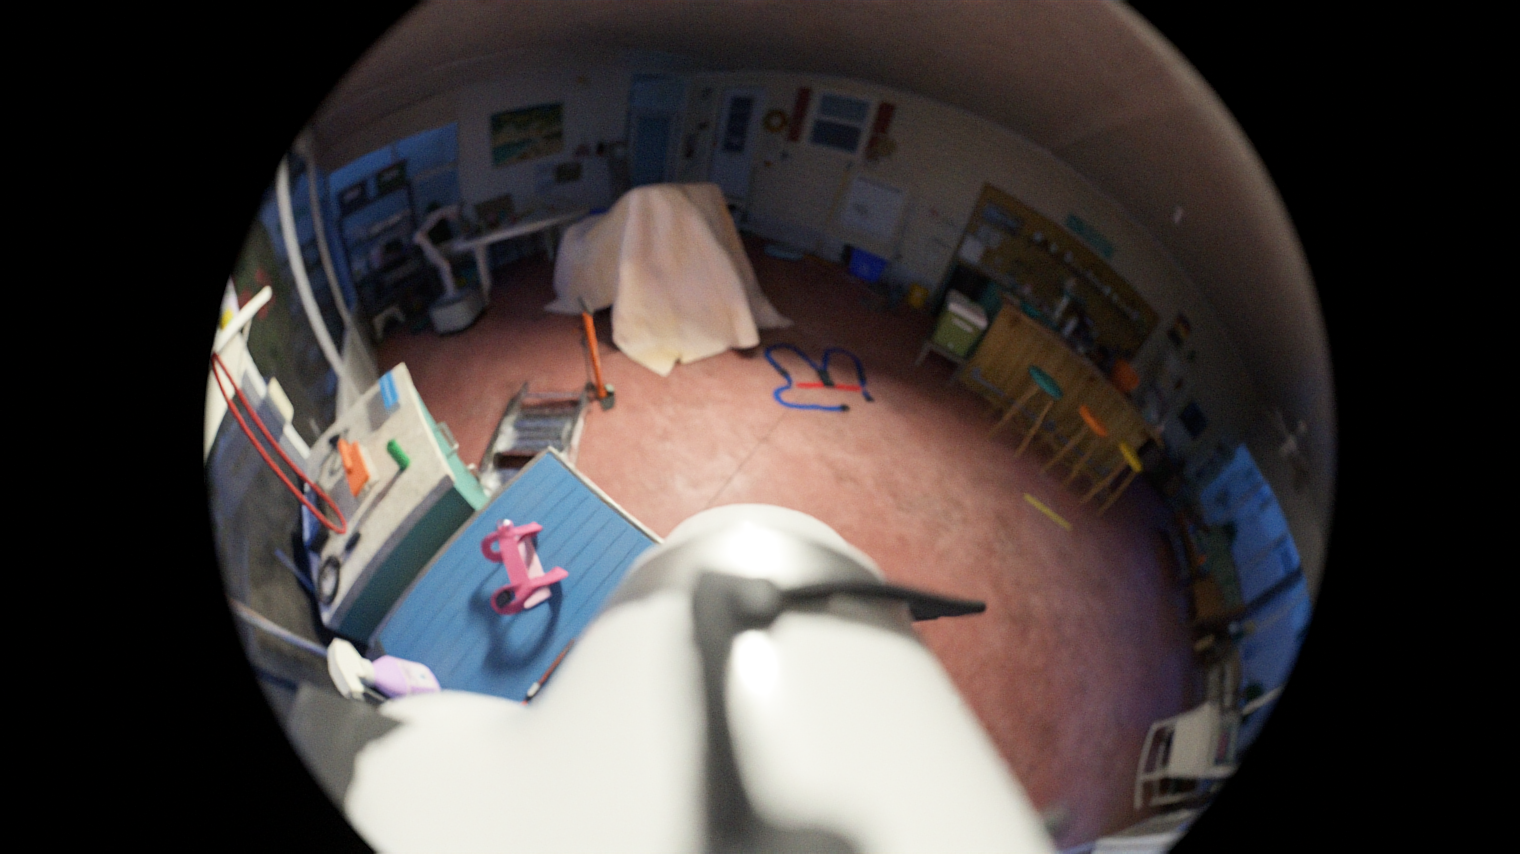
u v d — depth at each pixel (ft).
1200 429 6.330
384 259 3.921
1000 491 6.083
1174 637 3.514
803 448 5.705
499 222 5.973
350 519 0.701
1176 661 2.872
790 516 0.343
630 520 1.572
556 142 7.386
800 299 10.004
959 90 4.739
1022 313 6.202
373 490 0.878
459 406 4.570
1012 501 5.964
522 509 1.423
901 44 3.150
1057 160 5.754
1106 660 3.419
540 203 8.721
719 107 10.580
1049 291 9.280
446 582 1.011
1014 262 9.846
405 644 0.683
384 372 4.432
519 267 9.078
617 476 4.569
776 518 0.329
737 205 14.421
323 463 0.705
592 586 1.292
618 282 5.441
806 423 6.137
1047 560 5.045
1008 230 9.039
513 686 0.854
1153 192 2.293
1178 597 4.660
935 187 9.681
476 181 5.732
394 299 5.284
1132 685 2.828
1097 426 5.297
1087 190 5.779
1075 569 4.990
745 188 13.649
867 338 9.126
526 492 1.488
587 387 5.174
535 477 1.565
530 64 3.121
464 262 7.224
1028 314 6.358
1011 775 2.178
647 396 5.772
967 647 3.731
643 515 4.273
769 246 12.975
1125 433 6.152
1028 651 3.688
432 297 6.702
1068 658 3.551
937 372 8.839
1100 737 2.192
